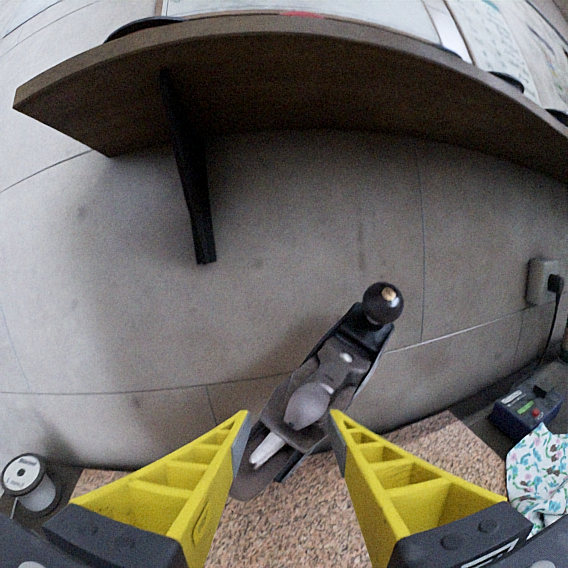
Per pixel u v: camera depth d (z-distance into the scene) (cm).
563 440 20.2
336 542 20.4
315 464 32.8
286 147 26.6
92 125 14.8
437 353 36.7
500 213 33.0
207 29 8.7
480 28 22.8
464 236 32.7
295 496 27.8
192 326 29.8
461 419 35.0
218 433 9.8
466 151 29.7
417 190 30.0
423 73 12.3
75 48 17.5
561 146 16.4
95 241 25.6
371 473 6.2
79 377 28.9
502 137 21.1
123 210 25.5
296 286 30.6
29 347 26.6
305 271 30.3
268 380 32.9
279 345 32.0
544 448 20.6
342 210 29.3
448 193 30.8
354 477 7.1
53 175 22.5
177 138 15.0
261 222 28.3
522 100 11.9
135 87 12.0
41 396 28.4
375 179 28.9
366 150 27.9
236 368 31.9
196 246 27.3
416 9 21.7
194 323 29.8
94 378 29.3
